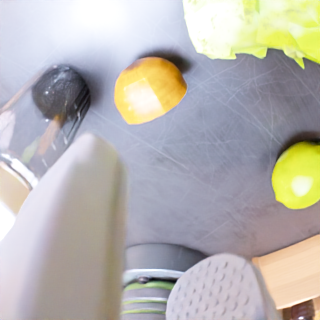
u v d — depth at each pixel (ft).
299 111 0.742
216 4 0.424
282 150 0.852
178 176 0.975
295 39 0.390
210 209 1.090
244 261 0.264
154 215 1.147
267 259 1.304
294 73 0.662
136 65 0.594
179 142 0.871
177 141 0.869
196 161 0.920
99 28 0.634
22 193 0.443
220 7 0.421
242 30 0.423
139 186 1.029
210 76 0.706
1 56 0.690
